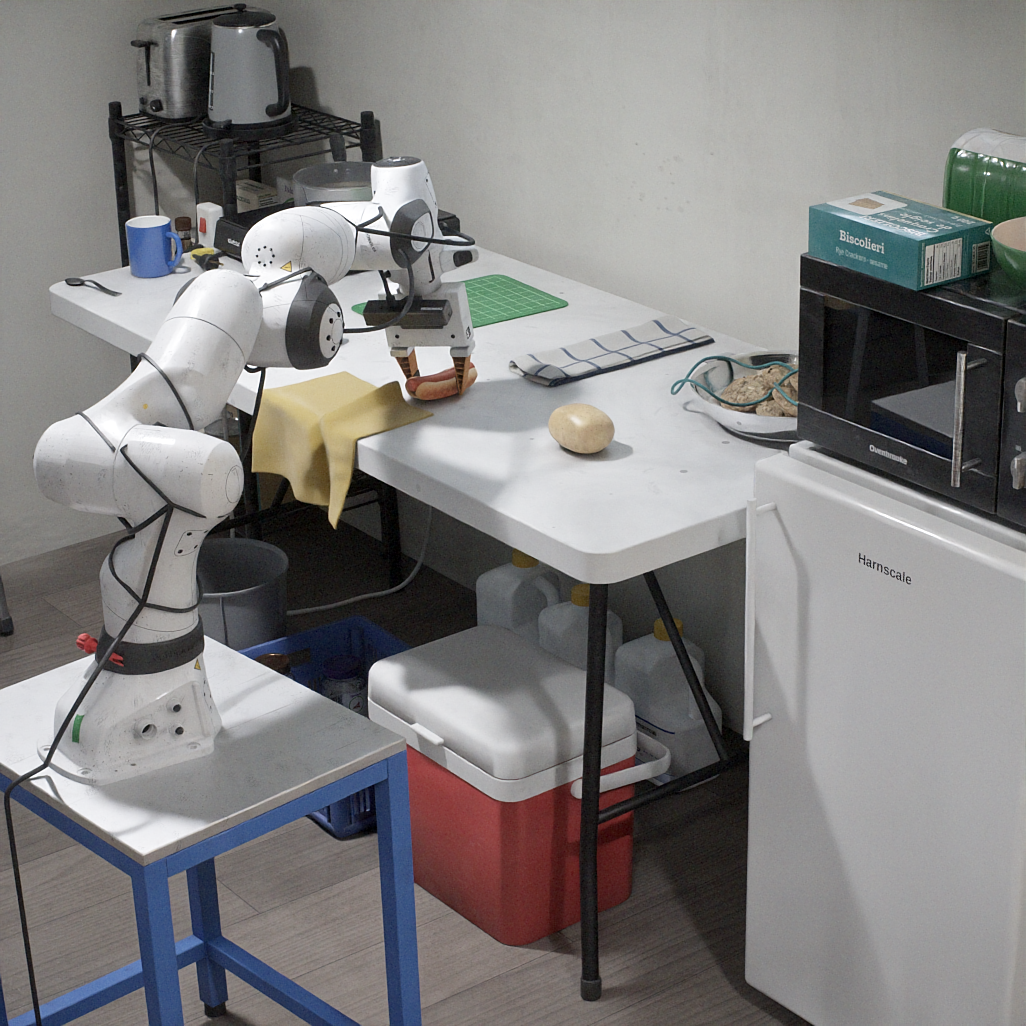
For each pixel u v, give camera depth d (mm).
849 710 2948
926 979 2961
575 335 3735
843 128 3465
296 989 3131
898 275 2762
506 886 3414
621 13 3800
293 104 4629
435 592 4611
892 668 2863
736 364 3465
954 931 2894
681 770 3847
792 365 3421
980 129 2951
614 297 3912
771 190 3627
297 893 3605
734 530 3079
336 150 4216
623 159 3896
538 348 3681
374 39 4389
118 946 3473
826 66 3458
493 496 3131
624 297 3991
